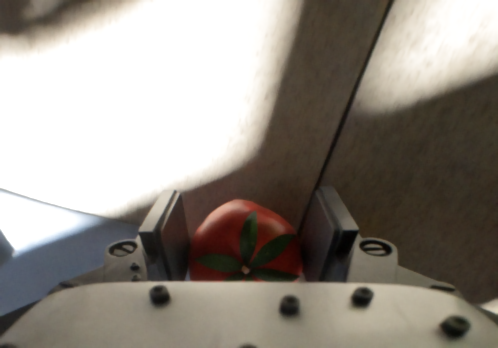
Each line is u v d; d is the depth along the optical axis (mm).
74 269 149
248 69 104
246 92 107
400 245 130
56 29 103
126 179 126
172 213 88
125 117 115
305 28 98
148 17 99
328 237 77
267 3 95
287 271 103
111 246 74
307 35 98
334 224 75
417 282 66
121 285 51
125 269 66
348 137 112
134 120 115
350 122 109
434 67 100
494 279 135
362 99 106
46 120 117
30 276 153
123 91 110
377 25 96
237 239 95
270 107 109
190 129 115
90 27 102
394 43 98
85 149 121
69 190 130
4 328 64
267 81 105
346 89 105
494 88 101
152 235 75
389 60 100
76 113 115
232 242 96
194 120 113
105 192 129
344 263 73
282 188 123
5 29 104
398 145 112
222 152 118
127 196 129
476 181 116
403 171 116
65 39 104
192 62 104
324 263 81
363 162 115
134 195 129
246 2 96
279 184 122
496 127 107
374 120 108
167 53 104
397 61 100
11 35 105
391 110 107
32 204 134
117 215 134
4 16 102
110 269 66
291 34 99
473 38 95
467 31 95
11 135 121
